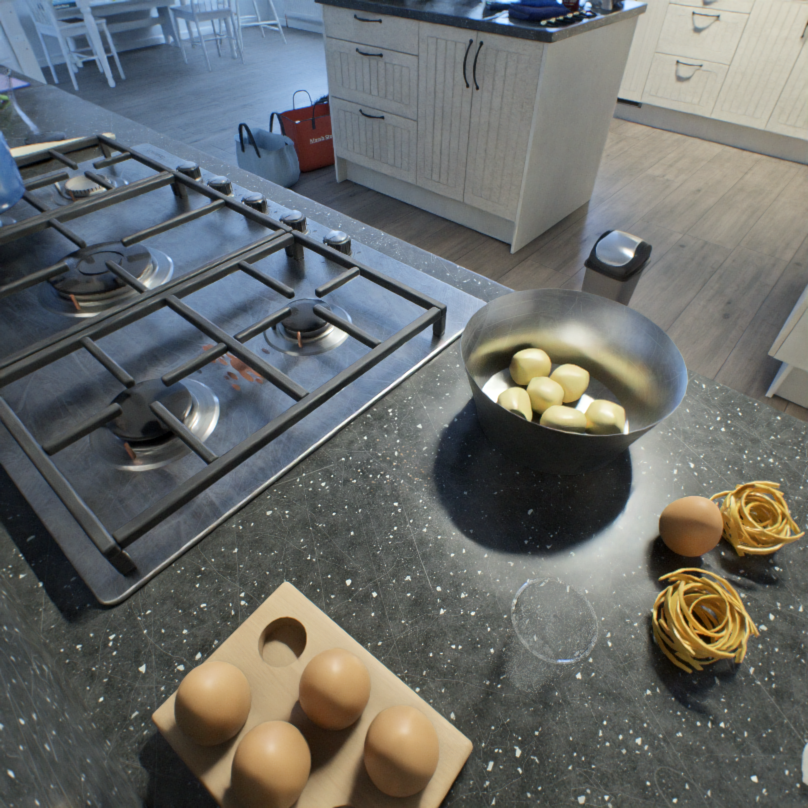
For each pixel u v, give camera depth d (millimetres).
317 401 470
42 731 242
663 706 337
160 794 303
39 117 1158
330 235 703
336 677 286
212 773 293
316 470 470
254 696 321
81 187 861
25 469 462
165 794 303
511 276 2343
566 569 404
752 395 1813
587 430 487
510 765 314
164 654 359
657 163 3274
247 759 260
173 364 562
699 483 461
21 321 616
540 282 2310
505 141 2183
